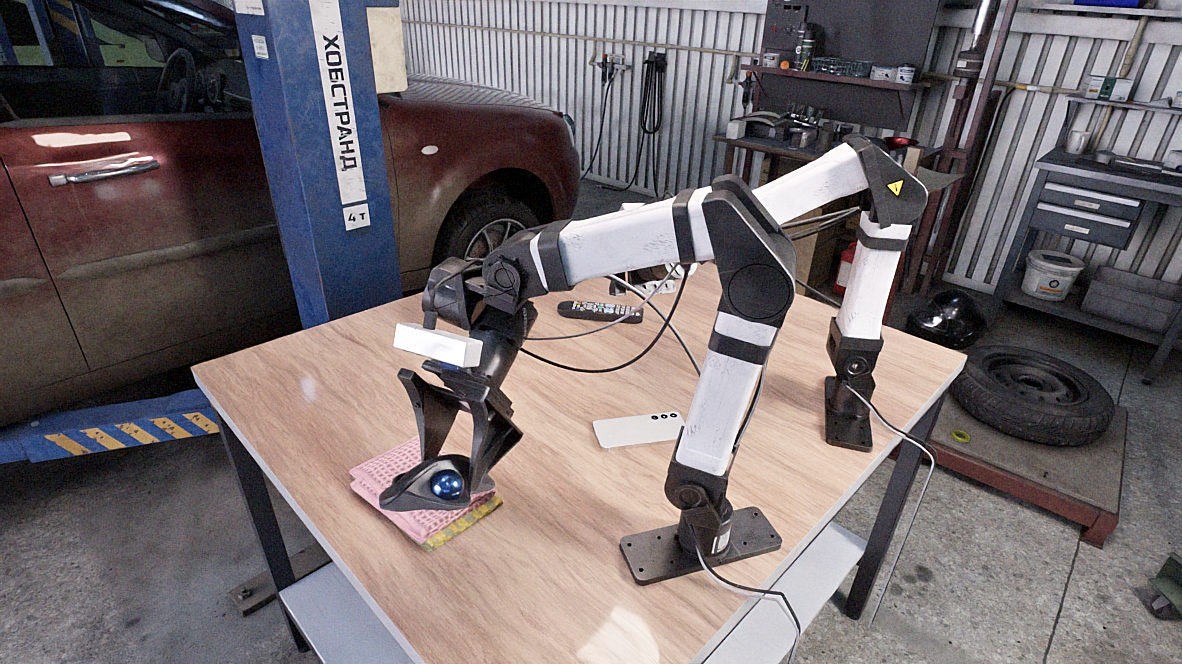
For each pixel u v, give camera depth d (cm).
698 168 452.2
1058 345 297.5
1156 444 230.4
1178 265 287.5
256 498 122.2
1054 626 159.7
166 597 157.6
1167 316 264.0
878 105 322.0
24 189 149.2
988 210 335.5
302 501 81.8
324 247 151.0
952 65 324.3
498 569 73.5
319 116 138.9
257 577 161.9
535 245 61.1
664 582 72.7
